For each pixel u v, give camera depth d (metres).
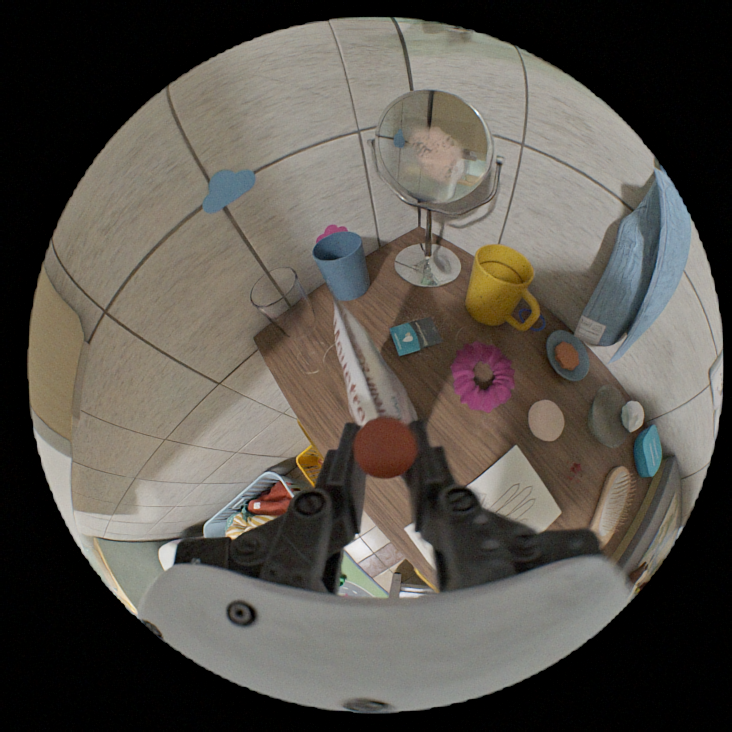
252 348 0.365
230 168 0.150
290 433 0.707
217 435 0.448
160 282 0.180
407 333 0.298
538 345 0.266
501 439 0.227
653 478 0.139
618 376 0.220
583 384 0.231
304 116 0.145
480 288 0.243
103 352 0.152
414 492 0.067
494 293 0.231
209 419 0.396
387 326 0.311
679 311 0.077
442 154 0.172
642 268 0.094
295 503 0.054
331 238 0.297
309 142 0.178
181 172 0.114
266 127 0.134
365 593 0.697
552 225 0.197
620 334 0.160
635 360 0.178
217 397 0.377
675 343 0.098
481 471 0.217
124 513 0.293
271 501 0.728
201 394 0.341
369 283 0.343
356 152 0.222
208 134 0.100
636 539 0.085
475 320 0.296
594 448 0.194
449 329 0.296
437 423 0.248
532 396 0.240
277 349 0.324
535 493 0.190
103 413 0.180
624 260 0.113
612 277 0.136
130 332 0.179
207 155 0.120
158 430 0.301
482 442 0.230
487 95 0.107
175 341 0.244
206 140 0.104
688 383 0.079
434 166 0.190
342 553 0.057
